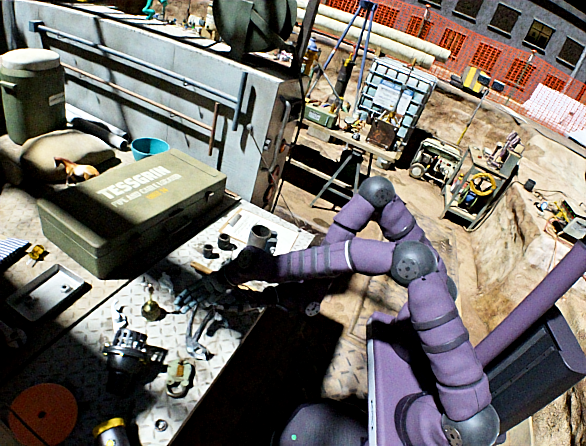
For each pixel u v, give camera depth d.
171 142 1.643
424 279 0.602
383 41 6.125
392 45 6.091
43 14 1.601
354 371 1.965
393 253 0.635
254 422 1.561
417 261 0.597
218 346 0.942
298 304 0.871
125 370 0.731
